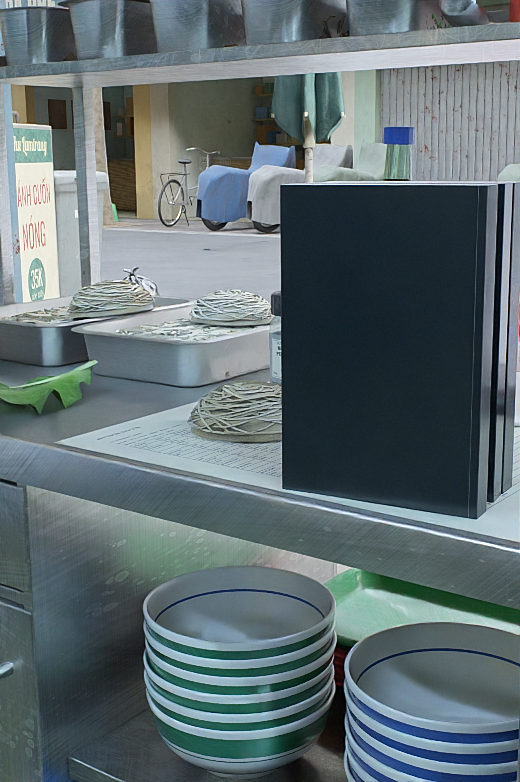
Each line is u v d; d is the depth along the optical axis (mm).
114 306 1255
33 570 940
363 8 998
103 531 1004
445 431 691
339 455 734
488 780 765
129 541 1035
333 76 4743
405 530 690
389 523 697
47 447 887
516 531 671
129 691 1061
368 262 695
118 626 1037
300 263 720
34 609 947
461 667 914
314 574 1309
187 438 901
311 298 721
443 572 678
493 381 709
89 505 986
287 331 734
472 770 761
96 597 1008
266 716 900
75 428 942
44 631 959
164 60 1123
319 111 4804
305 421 742
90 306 1252
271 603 1041
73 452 869
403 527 690
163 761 991
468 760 762
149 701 955
